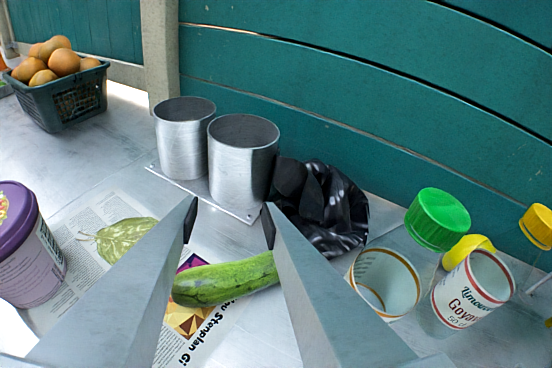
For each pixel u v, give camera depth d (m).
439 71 0.290
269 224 0.107
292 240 0.090
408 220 0.150
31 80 0.380
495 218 0.349
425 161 0.367
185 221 0.095
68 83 0.428
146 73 0.494
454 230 0.121
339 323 0.050
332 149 0.437
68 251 0.264
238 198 0.357
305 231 0.307
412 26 0.276
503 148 0.293
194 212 0.112
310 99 0.404
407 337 0.251
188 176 0.399
